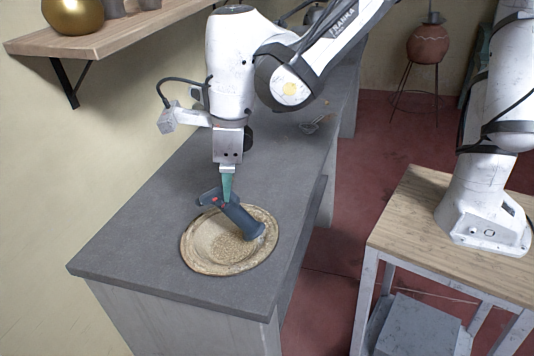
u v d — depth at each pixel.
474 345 1.472
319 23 0.471
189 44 1.291
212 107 0.611
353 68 1.888
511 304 0.740
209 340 0.968
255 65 0.566
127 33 0.689
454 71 3.022
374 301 1.652
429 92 3.119
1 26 0.669
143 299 0.924
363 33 0.497
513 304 0.737
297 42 0.493
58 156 0.828
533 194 2.207
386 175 2.417
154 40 1.100
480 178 0.763
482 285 0.753
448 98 3.176
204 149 1.296
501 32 0.607
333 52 0.499
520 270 0.780
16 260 0.764
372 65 3.183
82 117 0.878
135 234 0.963
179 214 1.020
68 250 0.895
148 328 1.037
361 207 2.170
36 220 0.797
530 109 0.595
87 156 0.911
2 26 0.670
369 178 2.398
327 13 0.470
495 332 1.512
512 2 0.573
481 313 1.272
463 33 2.827
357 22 0.485
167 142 1.245
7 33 0.681
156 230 0.972
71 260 0.898
